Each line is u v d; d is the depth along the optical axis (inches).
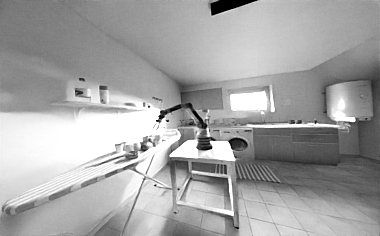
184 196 46.02
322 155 66.11
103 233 32.42
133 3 30.62
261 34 44.73
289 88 88.71
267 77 93.39
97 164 24.75
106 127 38.19
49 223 24.65
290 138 70.94
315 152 67.12
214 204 41.29
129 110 48.24
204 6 32.28
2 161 19.94
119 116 42.60
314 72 83.52
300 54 61.68
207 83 109.97
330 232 30.24
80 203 30.06
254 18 37.05
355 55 59.51
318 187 48.17
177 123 98.74
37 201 14.36
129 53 50.49
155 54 55.92
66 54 29.40
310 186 49.02
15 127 21.42
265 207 39.08
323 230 30.82
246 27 40.78
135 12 33.26
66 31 29.73
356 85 63.97
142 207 41.25
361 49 55.58
